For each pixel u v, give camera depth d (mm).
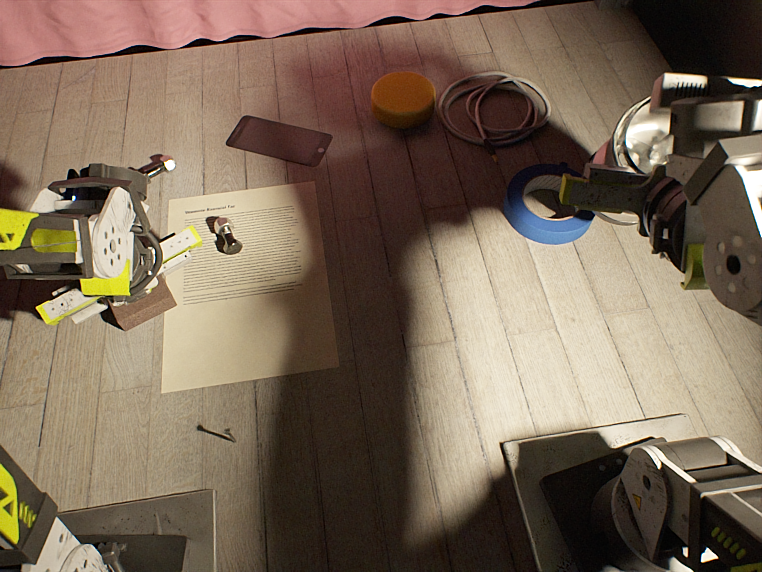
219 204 807
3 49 950
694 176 345
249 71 955
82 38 956
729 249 325
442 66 950
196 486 606
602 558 538
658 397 645
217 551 570
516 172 825
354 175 829
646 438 611
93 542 556
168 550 551
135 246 549
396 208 796
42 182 837
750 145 318
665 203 416
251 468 615
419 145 857
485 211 789
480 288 725
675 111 365
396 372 668
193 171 841
